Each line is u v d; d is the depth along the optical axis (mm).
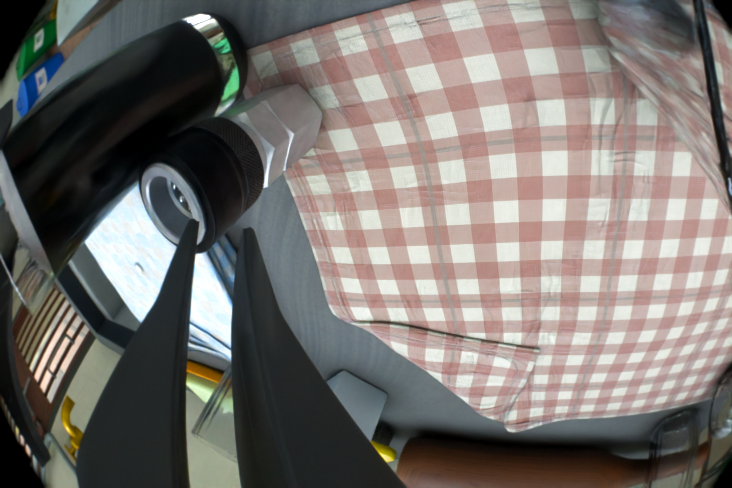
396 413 351
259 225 232
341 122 167
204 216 109
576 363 224
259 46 151
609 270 170
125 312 729
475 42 125
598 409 252
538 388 254
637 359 204
